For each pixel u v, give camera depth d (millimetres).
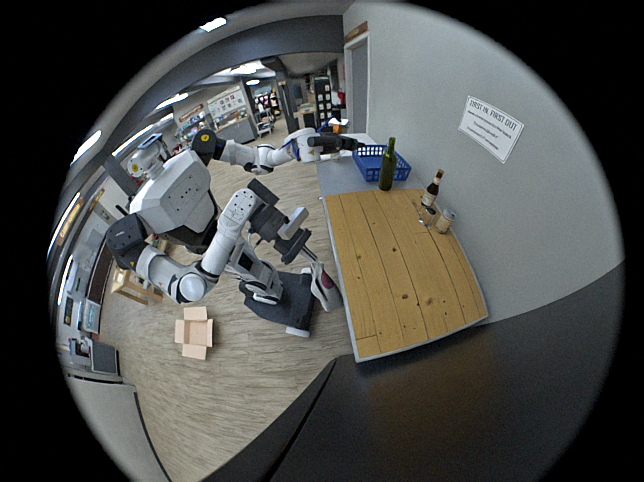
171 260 297
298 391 1196
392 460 66
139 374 1087
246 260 783
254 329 1421
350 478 54
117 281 877
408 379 268
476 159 397
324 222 1842
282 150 447
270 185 2238
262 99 3196
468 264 591
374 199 746
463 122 337
